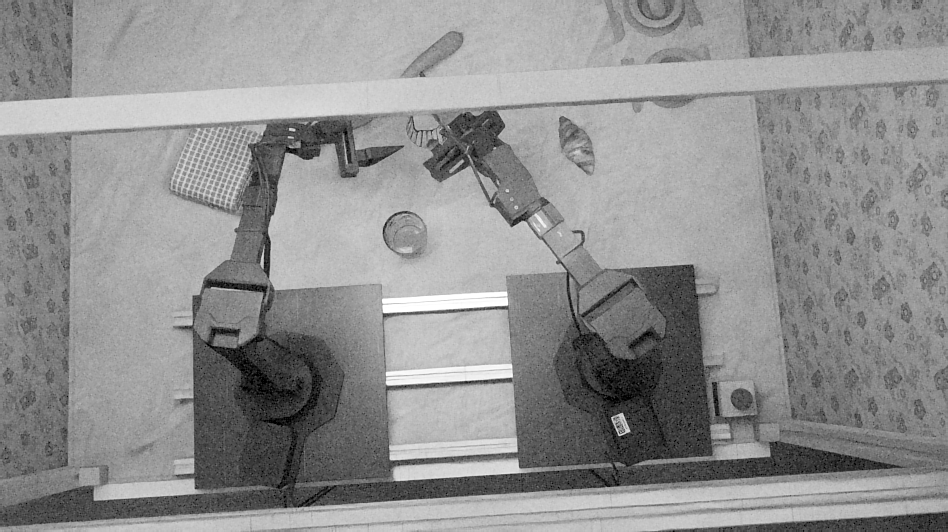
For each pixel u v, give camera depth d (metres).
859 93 1.251
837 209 1.351
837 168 1.342
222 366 1.585
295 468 1.549
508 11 1.732
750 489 0.782
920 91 1.084
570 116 1.699
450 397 1.614
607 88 0.823
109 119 0.816
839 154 1.332
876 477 0.784
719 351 1.599
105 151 1.684
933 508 0.780
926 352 1.108
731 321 1.638
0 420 1.379
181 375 1.618
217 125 0.826
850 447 1.271
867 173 1.242
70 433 1.601
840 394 1.383
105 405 1.610
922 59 0.828
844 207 1.325
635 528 0.776
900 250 1.160
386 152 1.369
